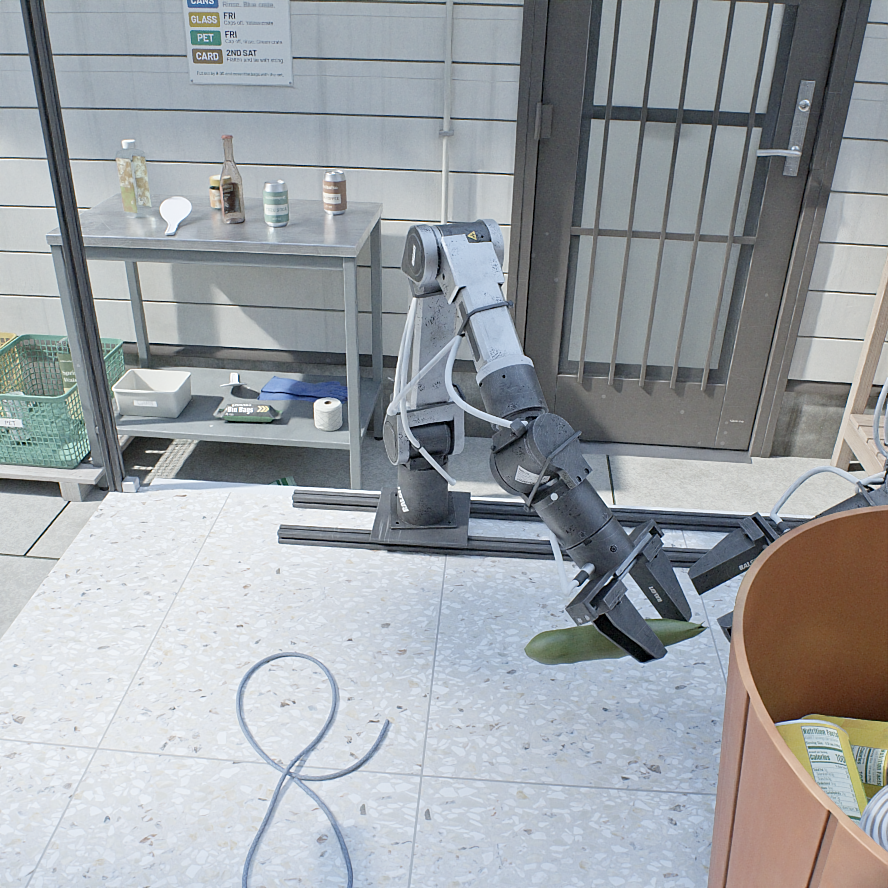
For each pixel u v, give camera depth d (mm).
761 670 650
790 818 451
